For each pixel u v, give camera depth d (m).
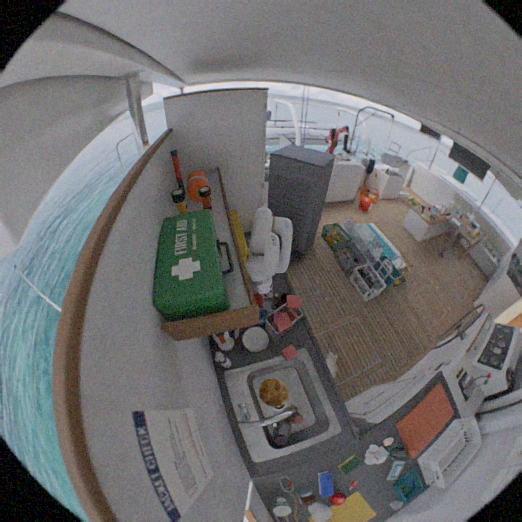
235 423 0.613
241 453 0.509
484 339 0.812
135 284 0.300
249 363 0.824
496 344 0.667
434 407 0.570
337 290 2.213
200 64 0.643
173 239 0.487
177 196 0.544
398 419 0.583
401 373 1.482
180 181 0.771
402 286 2.279
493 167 1.961
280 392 0.844
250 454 0.507
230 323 0.438
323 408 0.678
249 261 0.702
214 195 0.835
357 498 0.284
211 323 0.408
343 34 0.232
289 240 0.863
